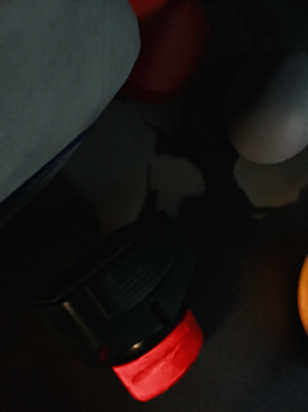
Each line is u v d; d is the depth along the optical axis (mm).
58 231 289
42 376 270
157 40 302
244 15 377
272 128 299
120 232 277
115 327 221
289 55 309
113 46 133
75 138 174
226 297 323
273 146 305
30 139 124
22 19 92
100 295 220
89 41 119
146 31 300
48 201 291
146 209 314
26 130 120
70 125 140
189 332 261
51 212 290
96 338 217
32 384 268
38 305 252
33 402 266
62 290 224
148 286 231
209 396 304
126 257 228
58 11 99
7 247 277
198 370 305
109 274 223
